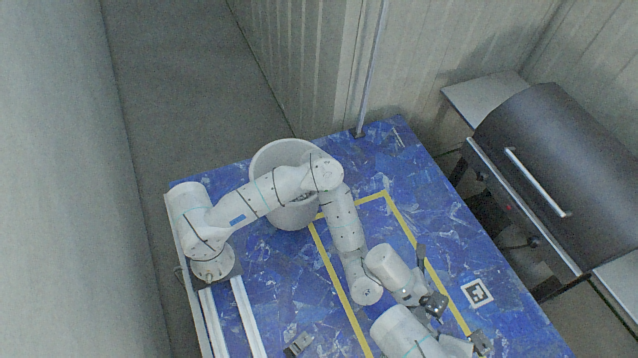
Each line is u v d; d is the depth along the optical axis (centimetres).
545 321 143.8
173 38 339.4
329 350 135.0
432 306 118.4
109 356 116.7
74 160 143.0
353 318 141.4
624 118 184.6
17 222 88.6
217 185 170.7
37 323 83.4
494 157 170.3
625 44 174.7
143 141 274.7
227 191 169.2
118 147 232.3
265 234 158.6
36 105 123.1
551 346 139.0
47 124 127.3
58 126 137.5
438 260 155.5
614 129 190.4
